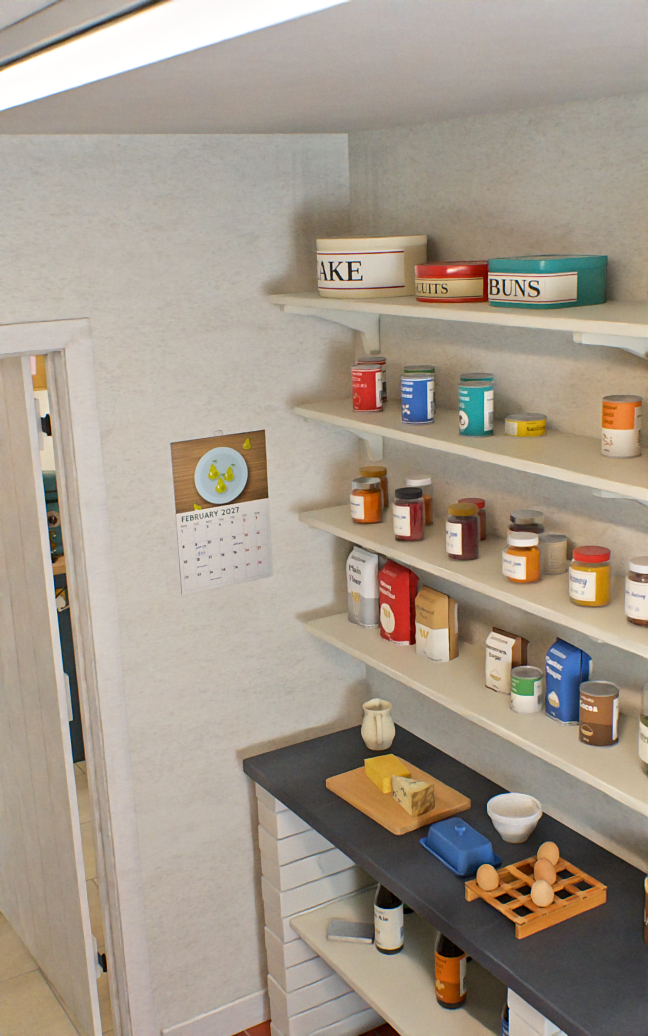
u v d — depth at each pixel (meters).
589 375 2.369
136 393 2.812
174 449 2.889
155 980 3.194
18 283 2.615
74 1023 3.428
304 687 3.244
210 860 3.204
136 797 3.044
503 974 2.194
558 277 2.127
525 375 2.536
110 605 2.872
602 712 2.279
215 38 0.877
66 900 3.300
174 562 2.958
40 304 2.650
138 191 2.712
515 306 2.187
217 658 3.082
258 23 0.816
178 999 3.246
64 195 2.627
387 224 2.876
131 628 2.936
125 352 2.777
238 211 2.849
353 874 3.192
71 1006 3.454
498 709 2.495
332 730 3.325
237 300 2.897
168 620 2.984
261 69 1.567
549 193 2.378
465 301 2.362
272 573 3.108
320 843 3.111
